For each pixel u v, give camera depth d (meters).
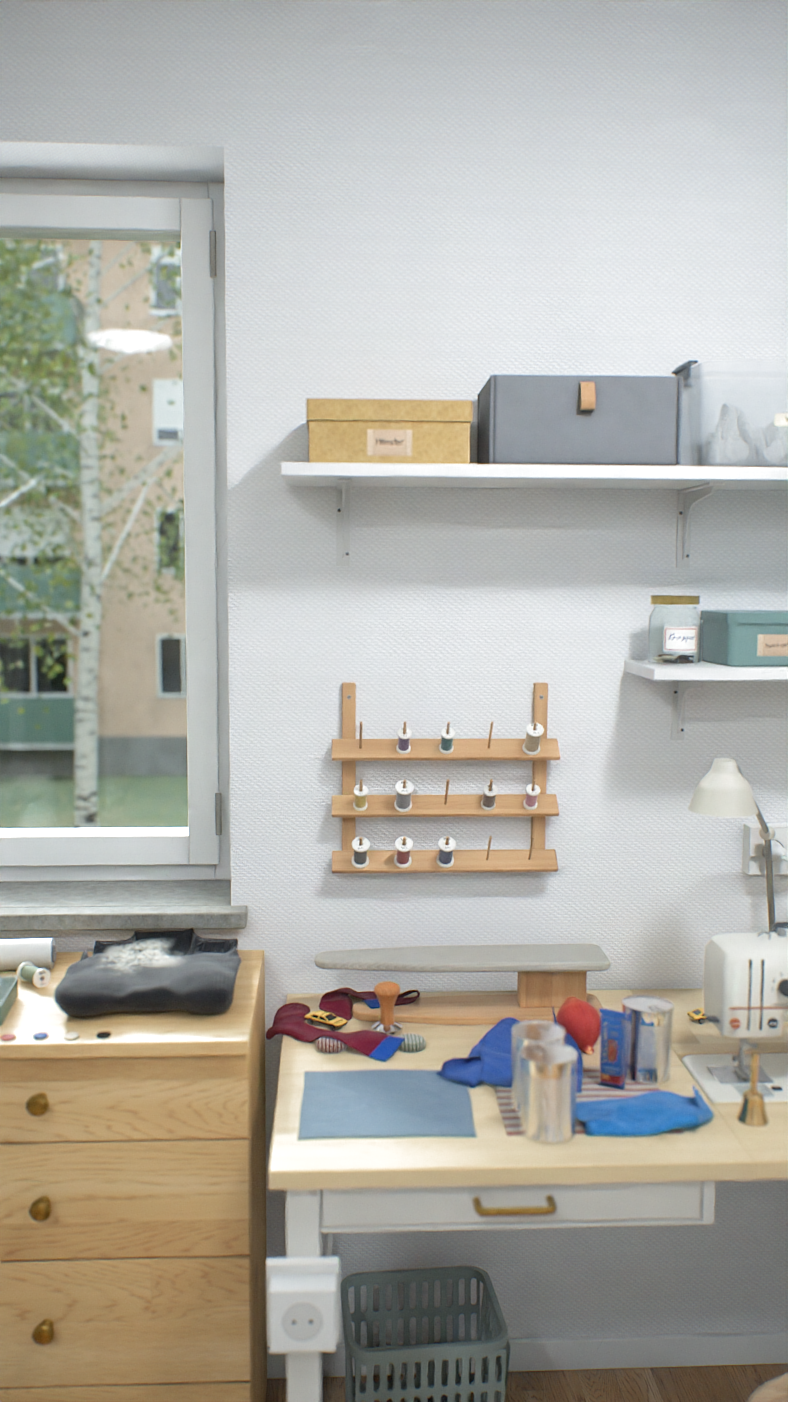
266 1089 2.185
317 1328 1.506
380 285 2.048
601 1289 2.260
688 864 2.182
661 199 2.058
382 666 2.116
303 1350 1.508
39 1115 1.708
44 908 2.117
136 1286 1.771
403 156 2.028
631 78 2.034
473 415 2.079
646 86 2.037
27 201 2.153
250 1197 1.787
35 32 1.978
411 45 2.010
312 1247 1.552
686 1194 1.573
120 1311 1.774
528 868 2.118
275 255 2.034
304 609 2.099
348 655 2.111
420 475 1.868
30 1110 1.704
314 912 2.156
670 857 2.179
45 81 1.987
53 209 2.157
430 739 2.115
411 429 1.876
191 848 2.290
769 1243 2.268
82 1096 1.737
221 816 2.283
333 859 2.115
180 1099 1.745
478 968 1.999
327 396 2.063
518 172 2.041
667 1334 2.276
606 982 2.198
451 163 2.034
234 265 2.033
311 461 1.874
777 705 2.160
